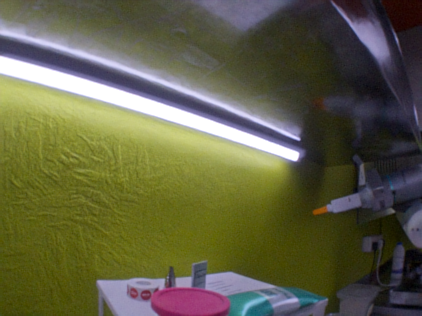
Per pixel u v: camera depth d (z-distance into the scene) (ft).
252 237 2.080
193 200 1.752
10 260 0.938
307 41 0.863
